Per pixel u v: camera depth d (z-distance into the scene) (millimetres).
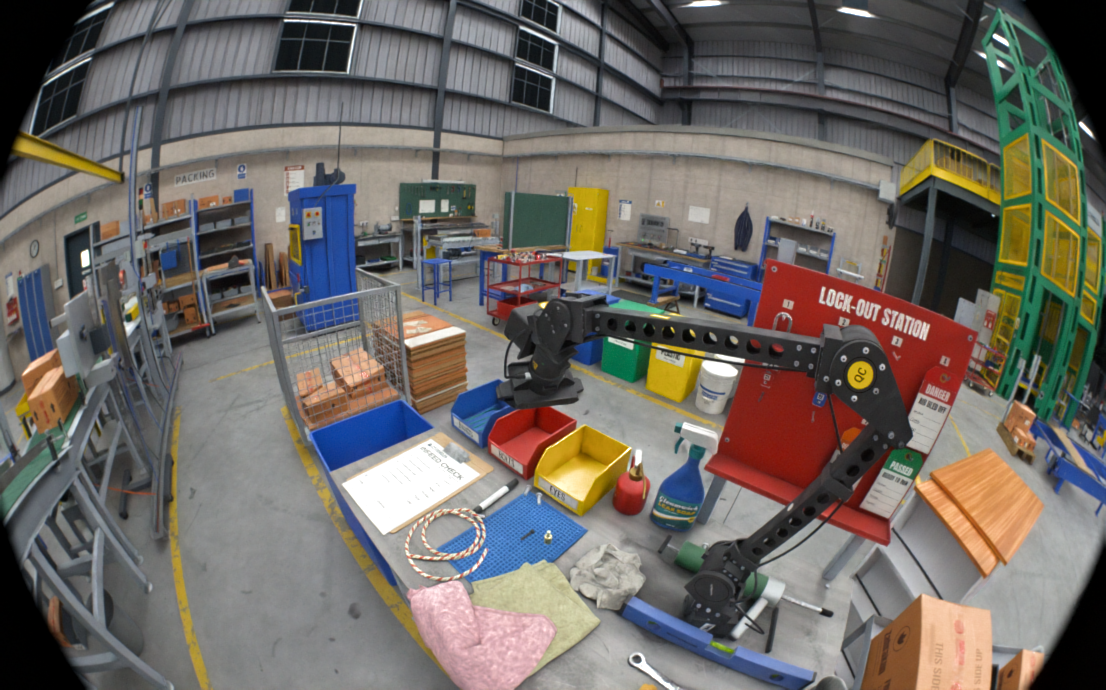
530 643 435
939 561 564
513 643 423
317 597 1094
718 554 483
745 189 5439
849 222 4377
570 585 578
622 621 529
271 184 4955
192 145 3336
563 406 2832
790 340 340
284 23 3591
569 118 10518
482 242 6237
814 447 545
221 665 566
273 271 5112
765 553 406
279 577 1110
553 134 7687
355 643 954
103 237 1653
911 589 585
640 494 759
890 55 6310
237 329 3702
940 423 351
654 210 6723
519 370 658
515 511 775
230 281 4899
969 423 2526
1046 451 1423
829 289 477
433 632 463
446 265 5859
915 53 5146
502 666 398
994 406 2903
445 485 827
